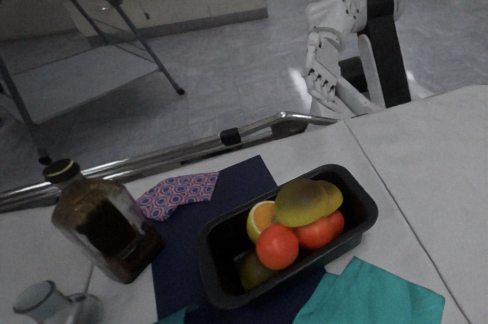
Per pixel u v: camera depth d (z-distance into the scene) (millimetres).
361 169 708
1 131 1954
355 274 530
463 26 2930
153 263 558
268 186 682
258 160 741
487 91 924
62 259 569
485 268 535
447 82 2222
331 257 522
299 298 506
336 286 514
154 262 559
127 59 2156
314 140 790
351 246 541
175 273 543
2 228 615
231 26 3089
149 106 2108
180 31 3010
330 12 680
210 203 652
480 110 861
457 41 2700
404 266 541
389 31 1185
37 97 1828
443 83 2214
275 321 482
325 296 505
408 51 2587
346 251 542
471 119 832
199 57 2617
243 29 3024
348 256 558
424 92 1461
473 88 940
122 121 1993
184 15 2896
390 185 667
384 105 1225
